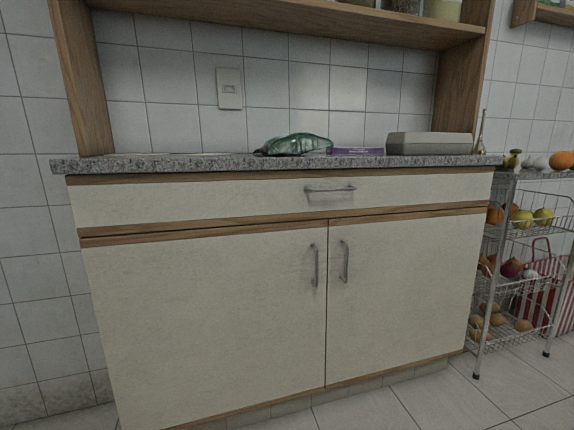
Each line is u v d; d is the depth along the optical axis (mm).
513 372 1253
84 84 708
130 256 694
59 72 806
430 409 1076
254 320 844
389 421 1028
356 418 1038
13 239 872
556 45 1326
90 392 1064
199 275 758
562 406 1092
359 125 1125
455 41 1026
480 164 939
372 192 858
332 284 898
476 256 1066
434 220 960
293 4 761
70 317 977
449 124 1129
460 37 988
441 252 1006
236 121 982
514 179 976
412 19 866
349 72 1060
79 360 1022
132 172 636
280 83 995
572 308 1452
